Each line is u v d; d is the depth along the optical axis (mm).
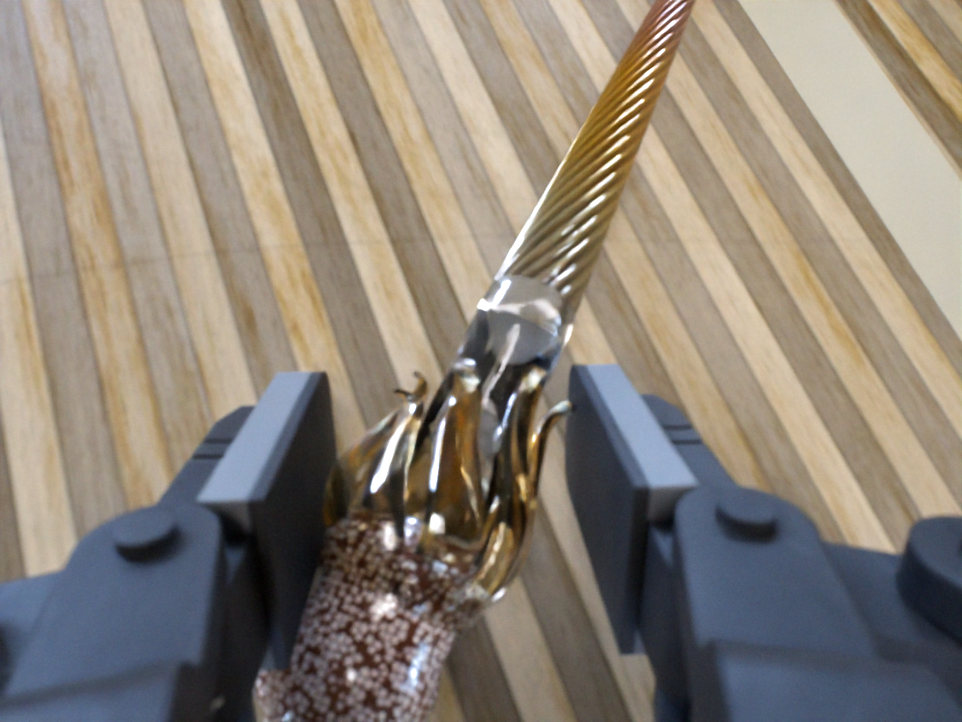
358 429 111
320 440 92
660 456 71
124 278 117
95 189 123
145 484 105
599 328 122
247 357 114
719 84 147
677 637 60
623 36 149
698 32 152
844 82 150
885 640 52
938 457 119
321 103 135
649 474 68
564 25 149
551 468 112
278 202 125
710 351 123
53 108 128
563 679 100
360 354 116
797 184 139
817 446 118
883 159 143
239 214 124
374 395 113
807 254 132
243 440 75
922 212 139
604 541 80
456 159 133
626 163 119
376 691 73
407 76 139
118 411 108
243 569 63
